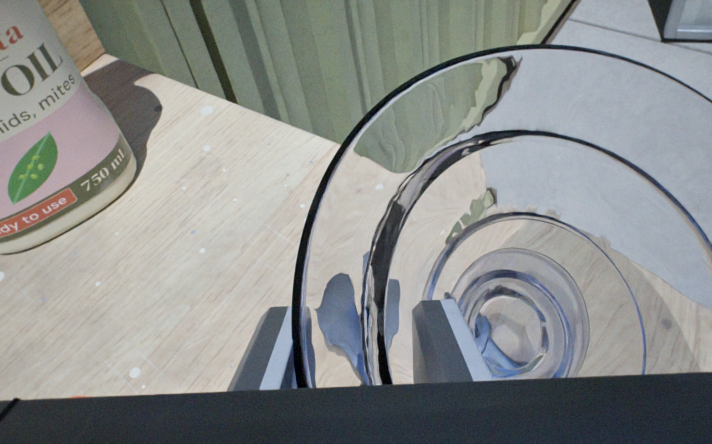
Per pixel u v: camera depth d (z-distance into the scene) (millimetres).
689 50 1612
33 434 64
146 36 598
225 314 289
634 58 1621
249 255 307
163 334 286
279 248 307
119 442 62
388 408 66
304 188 329
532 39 1587
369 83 1047
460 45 1258
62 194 314
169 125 373
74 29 400
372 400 67
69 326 296
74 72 296
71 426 65
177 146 361
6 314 305
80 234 330
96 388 275
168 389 270
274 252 306
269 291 293
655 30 1675
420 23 1120
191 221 325
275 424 64
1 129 279
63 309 302
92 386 275
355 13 932
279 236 312
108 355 284
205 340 282
